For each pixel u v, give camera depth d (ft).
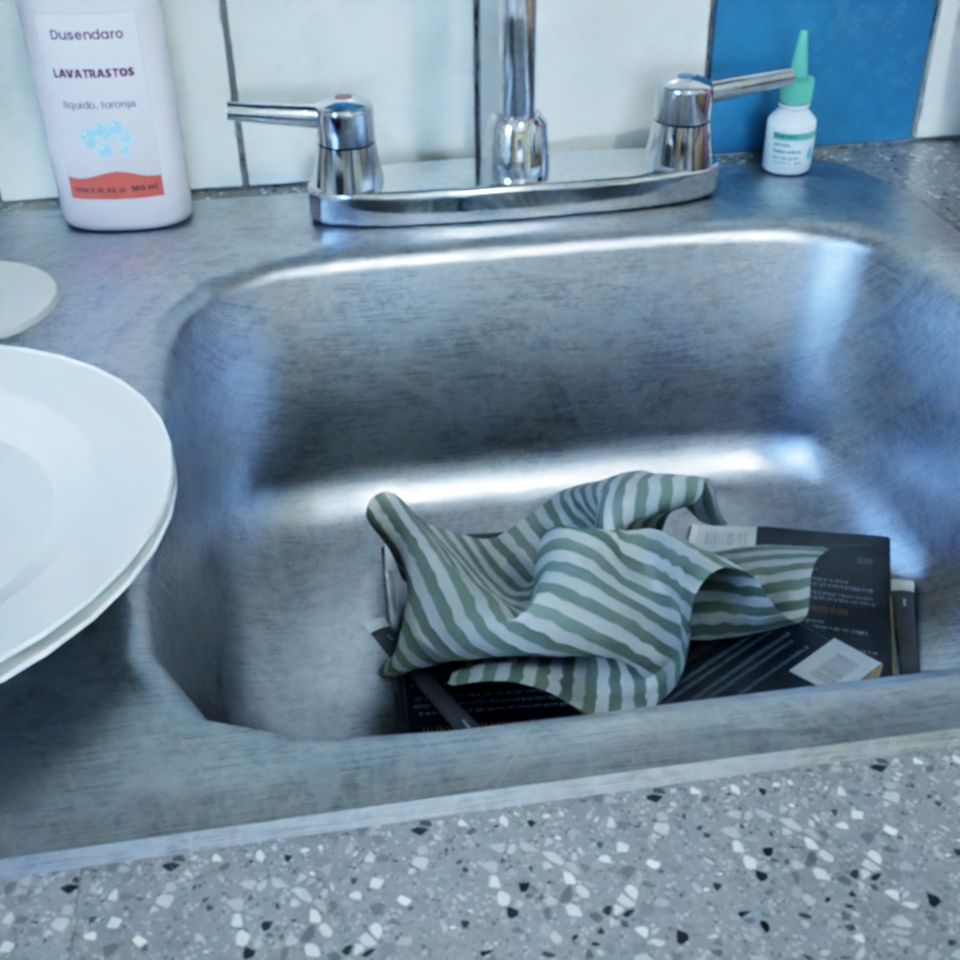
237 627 2.142
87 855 1.127
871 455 2.400
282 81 2.453
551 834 1.152
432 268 2.265
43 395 1.661
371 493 2.468
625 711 1.273
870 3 2.565
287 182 2.568
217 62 2.412
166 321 2.030
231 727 1.261
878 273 2.275
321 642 2.172
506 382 2.415
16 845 1.130
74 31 2.121
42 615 1.269
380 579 2.321
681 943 1.055
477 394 2.418
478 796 1.174
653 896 1.094
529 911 1.082
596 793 1.190
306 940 1.061
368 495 2.466
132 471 1.496
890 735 1.231
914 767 1.218
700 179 2.403
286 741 1.240
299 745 1.234
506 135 2.301
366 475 2.457
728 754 1.211
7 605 1.295
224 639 2.061
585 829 1.157
